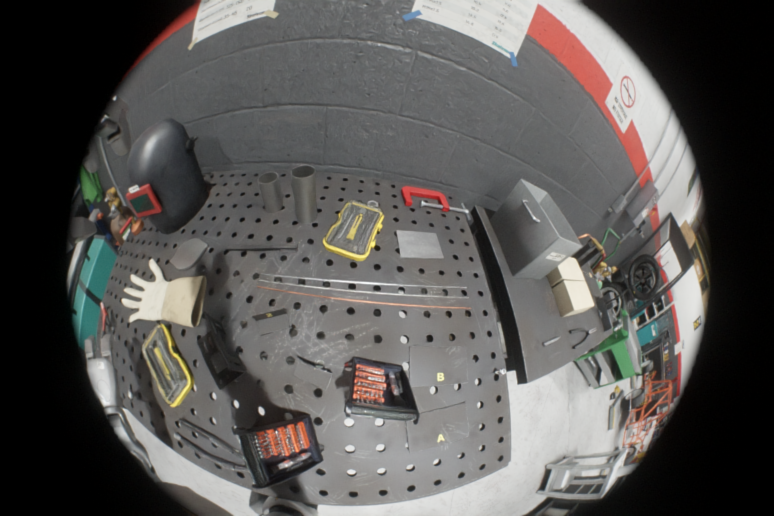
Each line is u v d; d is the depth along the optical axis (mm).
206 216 379
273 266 362
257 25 149
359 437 231
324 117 449
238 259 347
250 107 367
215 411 178
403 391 236
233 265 337
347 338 946
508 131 471
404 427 254
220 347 206
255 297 318
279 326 300
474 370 333
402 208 541
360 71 345
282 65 288
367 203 521
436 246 486
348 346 316
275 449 140
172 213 285
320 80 352
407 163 600
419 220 529
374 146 545
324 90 380
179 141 217
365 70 343
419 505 552
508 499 507
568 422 937
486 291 448
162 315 203
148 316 186
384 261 430
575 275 540
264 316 291
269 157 528
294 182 342
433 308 393
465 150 550
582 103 288
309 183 353
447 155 571
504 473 697
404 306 382
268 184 366
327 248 405
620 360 793
